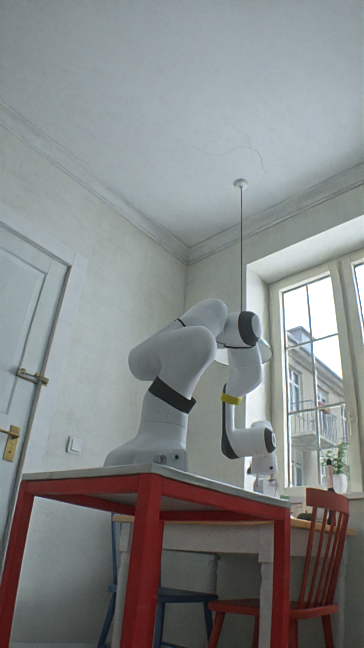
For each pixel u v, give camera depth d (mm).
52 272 2321
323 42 1827
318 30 1780
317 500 1341
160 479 652
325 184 2579
